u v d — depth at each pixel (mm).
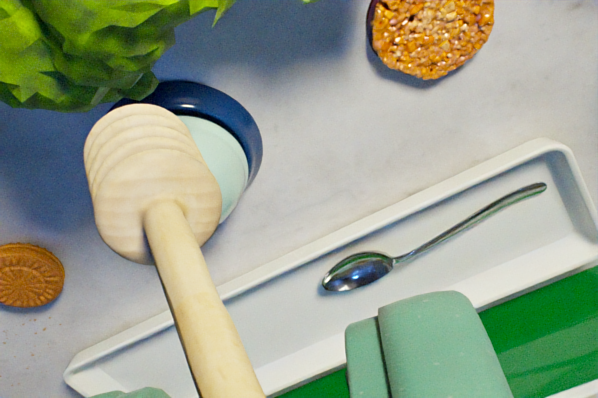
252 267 459
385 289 477
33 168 396
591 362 446
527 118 406
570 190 432
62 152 391
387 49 361
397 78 382
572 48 381
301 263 435
